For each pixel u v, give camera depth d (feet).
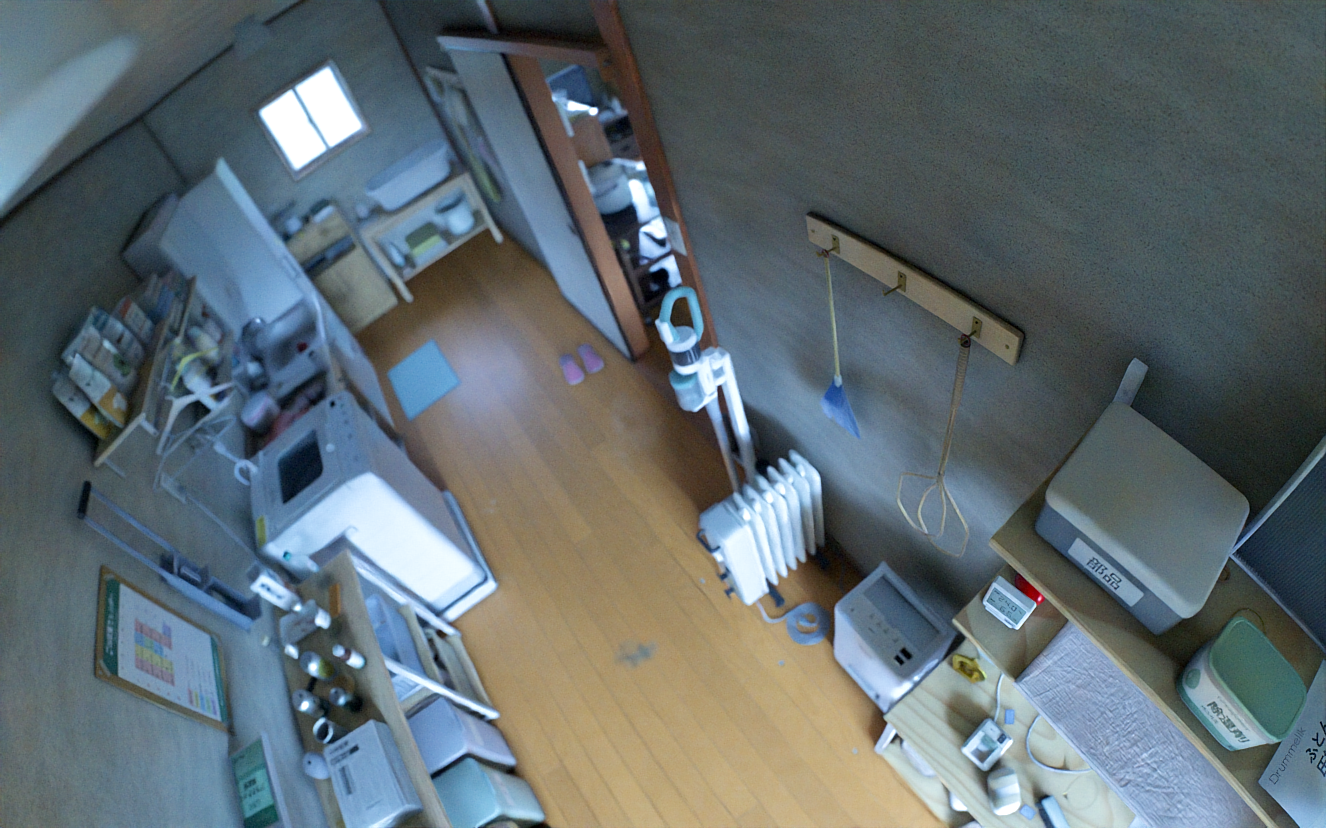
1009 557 2.167
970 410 3.529
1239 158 1.200
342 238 13.374
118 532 3.926
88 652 2.845
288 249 11.660
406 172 12.130
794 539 6.886
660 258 10.192
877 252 3.342
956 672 4.230
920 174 2.687
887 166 2.853
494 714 7.226
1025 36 1.660
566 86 13.596
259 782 3.458
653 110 4.551
